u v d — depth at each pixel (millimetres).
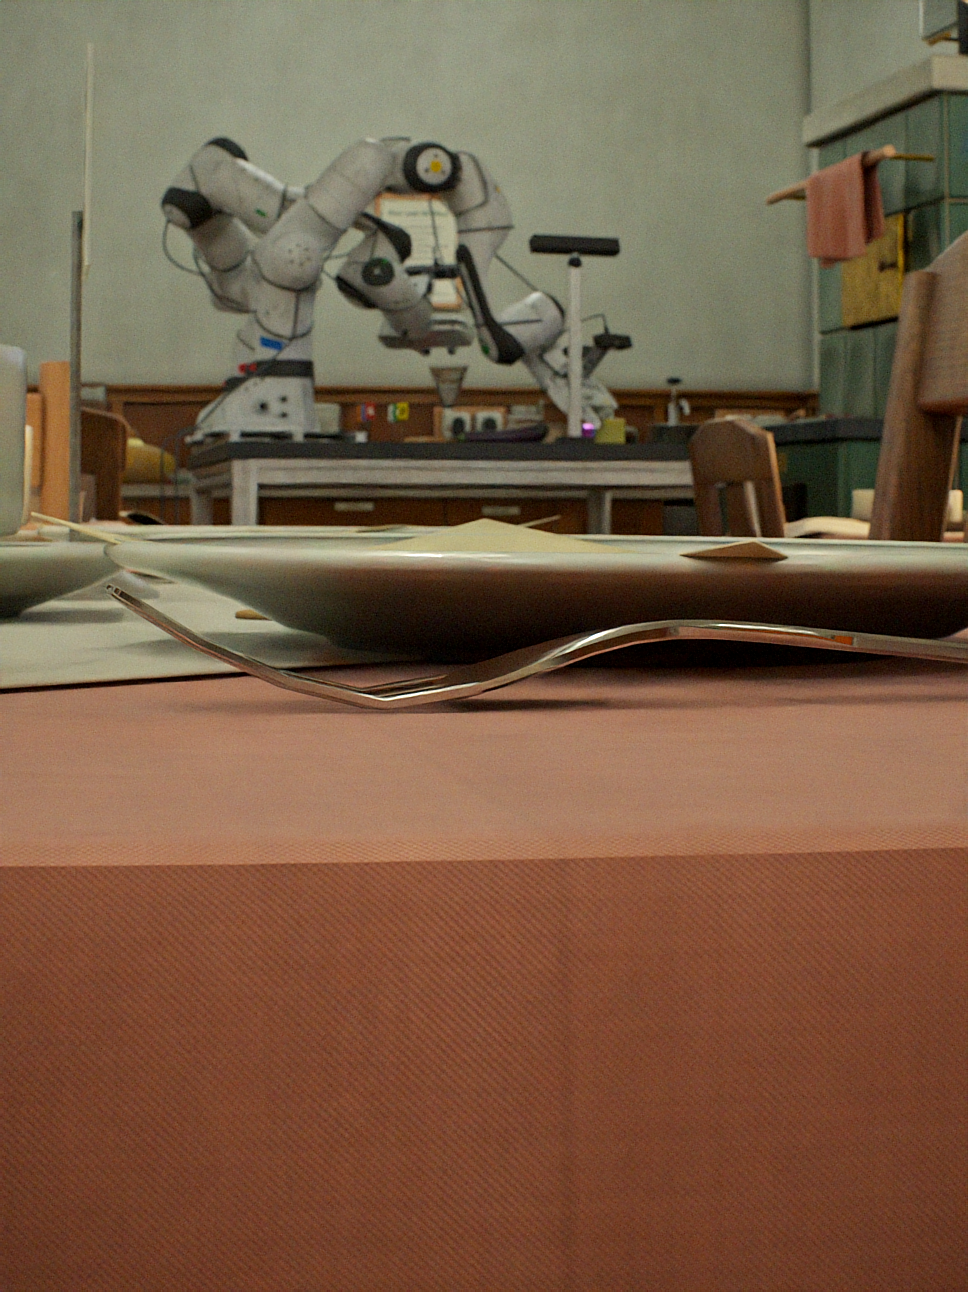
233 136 7035
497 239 5141
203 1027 222
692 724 355
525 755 309
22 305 6950
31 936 220
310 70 7066
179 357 7027
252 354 5573
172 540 572
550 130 7186
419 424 7139
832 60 7091
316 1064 224
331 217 5002
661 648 474
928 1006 233
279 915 224
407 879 226
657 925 230
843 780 280
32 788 268
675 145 7248
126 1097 221
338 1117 224
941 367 1250
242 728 346
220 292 5598
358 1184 224
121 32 6974
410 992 225
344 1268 223
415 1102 225
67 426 2049
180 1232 221
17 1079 219
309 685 373
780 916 232
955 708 384
